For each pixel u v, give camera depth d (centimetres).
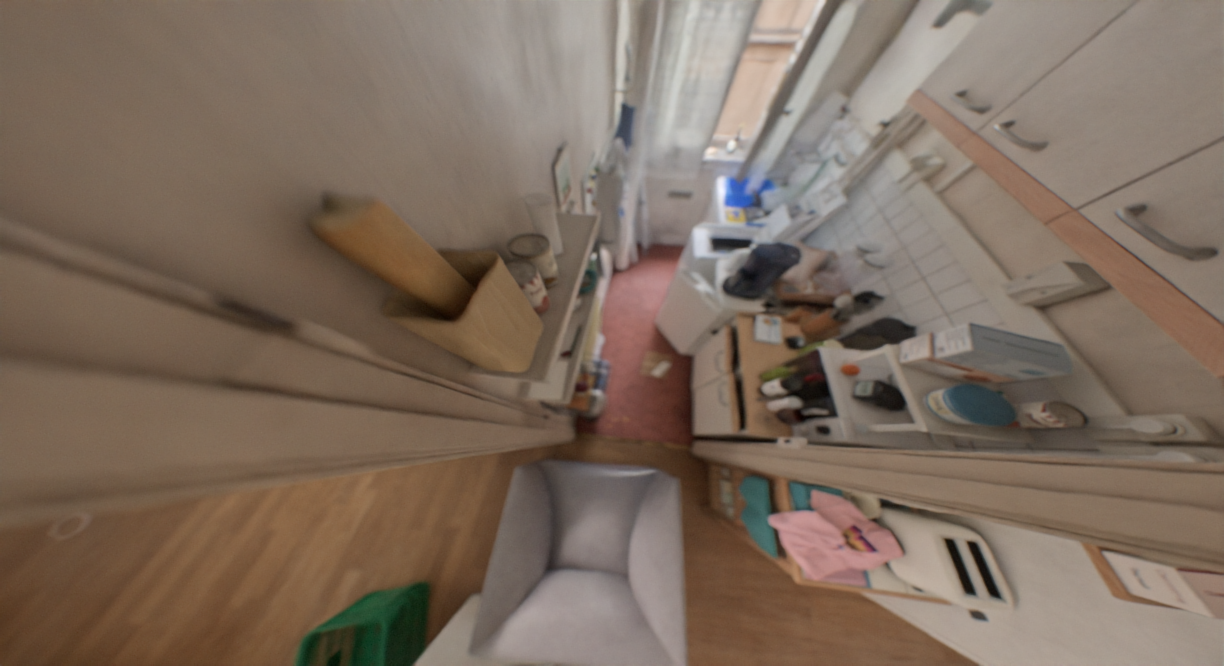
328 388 18.3
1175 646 47.9
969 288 82.6
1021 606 65.1
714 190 210.7
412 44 24.0
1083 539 32.3
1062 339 63.1
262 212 16.5
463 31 29.6
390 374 23.4
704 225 169.0
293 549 147.2
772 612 133.4
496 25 34.8
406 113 24.6
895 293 105.3
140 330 10.9
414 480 165.1
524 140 47.6
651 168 206.0
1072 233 44.9
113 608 134.7
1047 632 60.9
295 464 17.3
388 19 21.7
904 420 81.6
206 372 12.8
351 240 18.1
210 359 12.9
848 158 142.1
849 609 133.9
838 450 67.9
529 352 40.5
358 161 21.3
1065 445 60.5
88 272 10.1
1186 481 26.9
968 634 72.9
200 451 12.3
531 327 40.4
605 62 96.7
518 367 38.5
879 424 81.1
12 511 9.4
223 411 12.8
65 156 10.7
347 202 18.7
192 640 128.7
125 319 10.5
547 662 78.4
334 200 18.4
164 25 12.3
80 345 9.7
